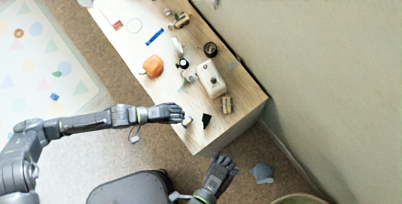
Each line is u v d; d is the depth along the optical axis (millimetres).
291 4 584
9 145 833
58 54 1986
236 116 1146
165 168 1763
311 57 658
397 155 611
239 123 1264
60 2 2071
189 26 1242
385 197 822
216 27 1209
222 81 1094
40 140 957
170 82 1205
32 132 905
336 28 507
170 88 1200
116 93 1891
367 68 505
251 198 1673
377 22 415
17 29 2035
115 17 1279
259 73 1103
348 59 537
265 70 1015
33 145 848
